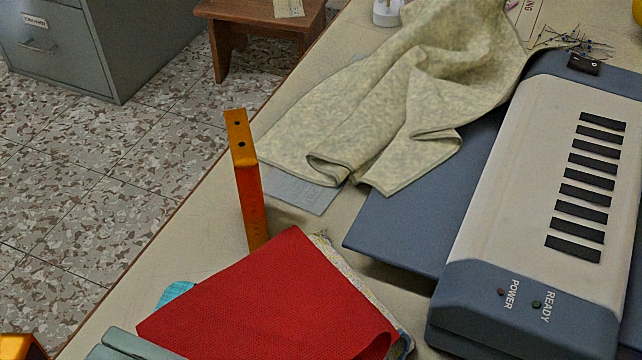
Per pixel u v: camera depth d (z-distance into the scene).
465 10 0.690
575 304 0.430
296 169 0.628
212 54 1.913
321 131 0.666
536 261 0.456
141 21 1.881
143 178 1.696
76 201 1.642
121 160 1.748
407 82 0.694
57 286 1.455
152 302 0.527
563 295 0.434
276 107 0.704
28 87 1.996
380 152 0.645
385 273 0.542
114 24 1.776
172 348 0.454
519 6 0.841
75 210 1.620
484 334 0.440
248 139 0.482
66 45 1.821
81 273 1.479
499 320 0.422
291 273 0.491
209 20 1.834
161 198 1.643
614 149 0.535
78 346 0.500
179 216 0.594
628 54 0.758
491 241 0.466
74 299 1.428
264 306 0.477
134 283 0.541
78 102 1.935
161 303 0.524
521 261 0.455
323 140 0.639
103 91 1.900
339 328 0.459
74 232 1.568
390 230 0.529
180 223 0.587
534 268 0.451
